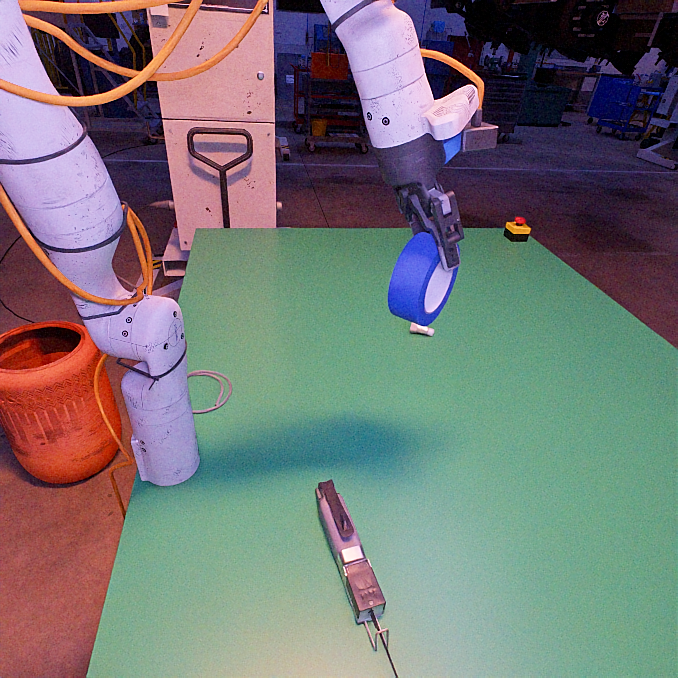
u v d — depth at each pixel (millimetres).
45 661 1234
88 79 6912
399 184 504
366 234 1714
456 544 695
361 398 955
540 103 9147
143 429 675
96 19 6756
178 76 443
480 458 840
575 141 8268
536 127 9316
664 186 5950
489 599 631
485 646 582
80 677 1210
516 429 908
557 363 1103
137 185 4635
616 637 600
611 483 811
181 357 652
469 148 506
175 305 619
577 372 1078
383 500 752
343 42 444
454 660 566
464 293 1372
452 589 639
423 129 466
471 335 1182
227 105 1696
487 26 4570
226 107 1700
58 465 1575
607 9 3422
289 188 4870
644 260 3831
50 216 429
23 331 1577
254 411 904
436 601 624
